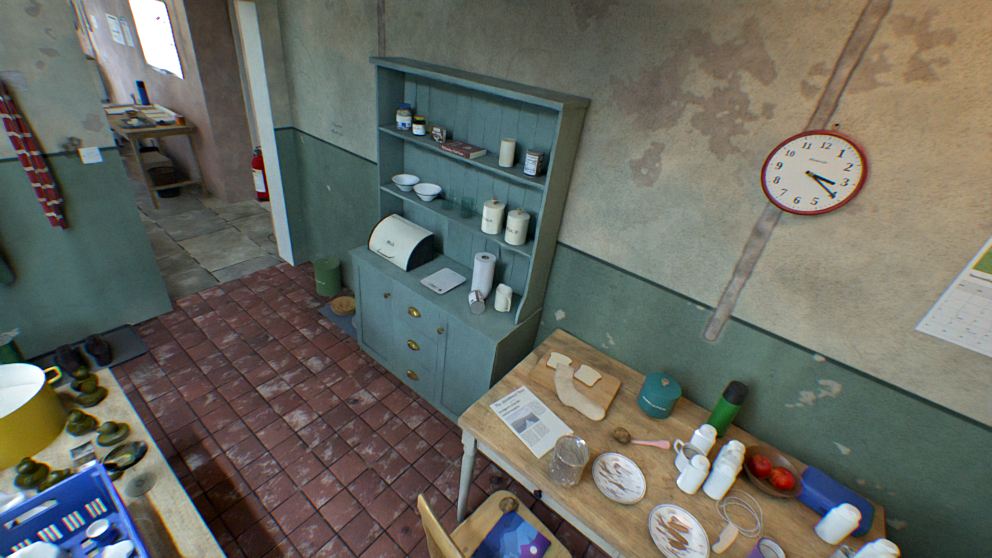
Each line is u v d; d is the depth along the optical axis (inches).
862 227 51.69
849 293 54.80
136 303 113.79
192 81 163.03
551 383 72.48
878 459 59.28
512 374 74.45
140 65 193.60
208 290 131.70
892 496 59.77
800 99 51.22
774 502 58.92
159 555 45.71
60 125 88.81
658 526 53.83
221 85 163.93
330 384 105.28
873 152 48.76
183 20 149.75
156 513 49.23
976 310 47.71
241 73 166.50
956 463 53.86
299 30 109.26
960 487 54.46
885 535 62.13
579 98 66.46
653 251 69.57
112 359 103.36
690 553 51.50
